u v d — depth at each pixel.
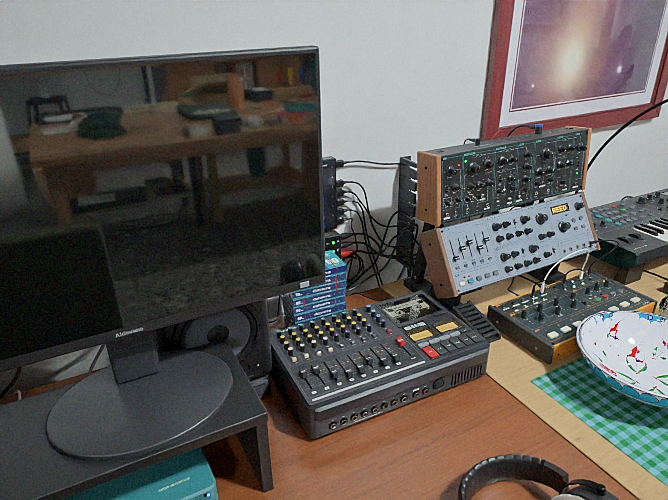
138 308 0.624
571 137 1.117
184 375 0.718
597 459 0.778
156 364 0.715
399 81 1.115
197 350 0.789
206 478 0.701
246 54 0.568
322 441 0.818
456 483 0.744
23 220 0.528
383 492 0.732
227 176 0.612
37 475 0.586
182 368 0.733
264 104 0.599
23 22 0.772
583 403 0.882
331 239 1.149
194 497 0.679
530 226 1.114
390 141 1.164
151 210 0.585
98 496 0.678
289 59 0.592
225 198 0.621
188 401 0.674
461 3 1.111
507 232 1.087
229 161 0.606
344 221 1.171
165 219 0.597
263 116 0.604
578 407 0.874
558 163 1.118
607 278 1.178
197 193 0.603
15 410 0.680
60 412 0.662
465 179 1.013
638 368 0.943
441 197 0.998
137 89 0.530
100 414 0.653
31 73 0.483
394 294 1.213
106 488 0.689
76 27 0.806
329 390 0.813
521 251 1.094
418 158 1.015
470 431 0.831
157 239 0.602
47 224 0.540
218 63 0.557
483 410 0.872
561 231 1.144
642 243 1.210
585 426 0.837
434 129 1.209
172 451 0.621
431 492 0.731
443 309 1.014
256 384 0.893
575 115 1.393
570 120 1.382
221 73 0.563
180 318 0.657
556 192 1.146
